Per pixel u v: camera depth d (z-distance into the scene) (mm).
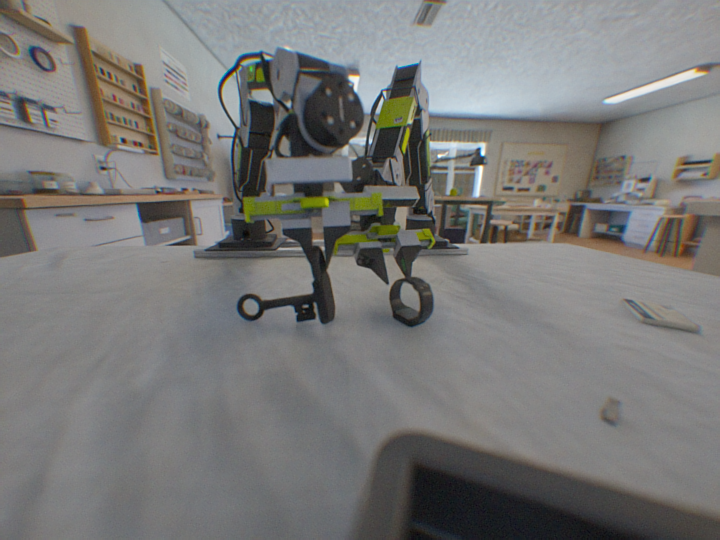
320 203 333
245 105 491
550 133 6030
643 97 4447
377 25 2629
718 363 292
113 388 243
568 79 3796
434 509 128
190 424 207
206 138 2815
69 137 1491
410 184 755
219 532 142
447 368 277
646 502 108
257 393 240
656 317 378
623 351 312
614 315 406
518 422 213
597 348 318
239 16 2523
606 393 246
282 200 349
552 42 2880
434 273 605
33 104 1260
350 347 312
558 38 2805
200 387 246
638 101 4638
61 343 312
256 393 240
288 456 183
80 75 1559
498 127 5898
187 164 2662
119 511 150
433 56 3210
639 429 208
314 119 275
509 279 570
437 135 5776
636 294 494
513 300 458
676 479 172
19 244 875
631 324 378
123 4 1880
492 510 118
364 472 173
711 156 4299
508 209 3919
